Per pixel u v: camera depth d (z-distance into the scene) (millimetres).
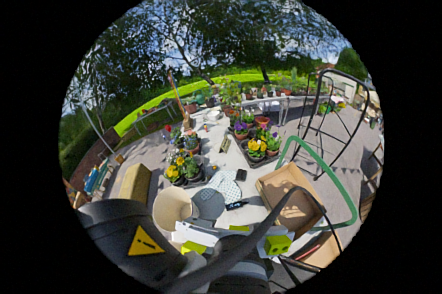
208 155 592
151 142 2306
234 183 405
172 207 307
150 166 1554
